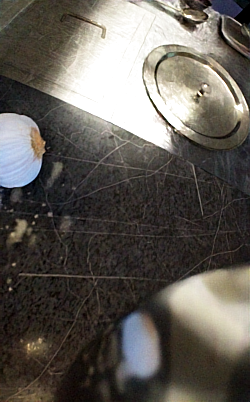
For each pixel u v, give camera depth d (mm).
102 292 223
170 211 267
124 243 242
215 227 283
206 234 277
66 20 466
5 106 232
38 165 197
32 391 179
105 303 222
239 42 695
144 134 466
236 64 645
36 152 187
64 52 443
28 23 435
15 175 176
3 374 175
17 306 195
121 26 514
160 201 266
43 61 423
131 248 243
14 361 182
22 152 174
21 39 418
